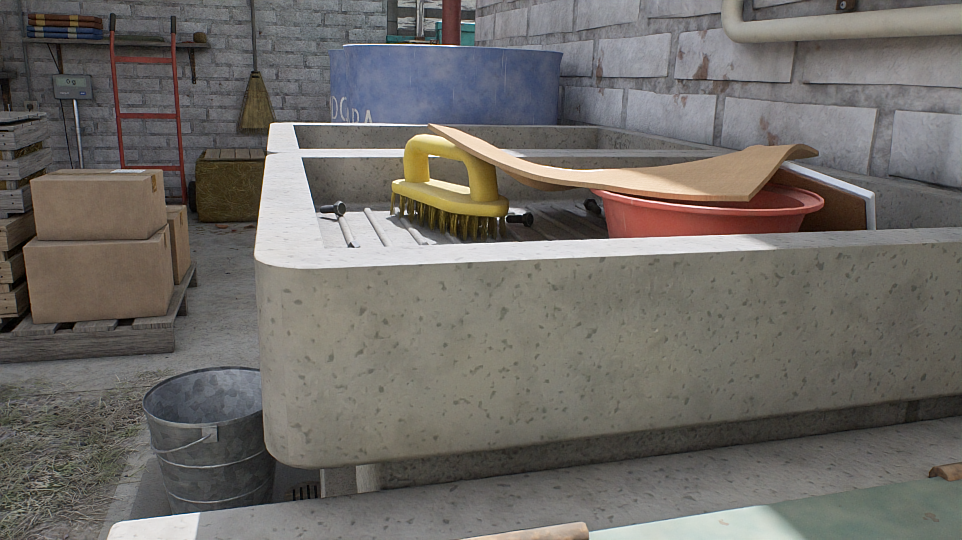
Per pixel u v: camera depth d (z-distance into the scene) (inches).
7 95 173.67
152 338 92.52
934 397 18.46
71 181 89.25
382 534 13.73
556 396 15.26
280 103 194.55
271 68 191.74
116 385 83.70
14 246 90.24
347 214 28.69
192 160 192.37
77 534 57.20
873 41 29.44
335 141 45.74
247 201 170.88
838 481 16.04
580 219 28.68
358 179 29.88
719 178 19.84
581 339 15.05
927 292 17.35
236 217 171.11
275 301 13.44
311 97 196.27
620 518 14.47
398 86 49.95
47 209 89.64
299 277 13.16
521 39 72.25
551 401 15.25
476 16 88.14
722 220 18.45
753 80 37.10
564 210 30.31
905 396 18.07
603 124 54.61
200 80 187.75
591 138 50.40
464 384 14.59
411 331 13.97
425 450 14.75
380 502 14.75
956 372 18.35
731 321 15.98
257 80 188.37
